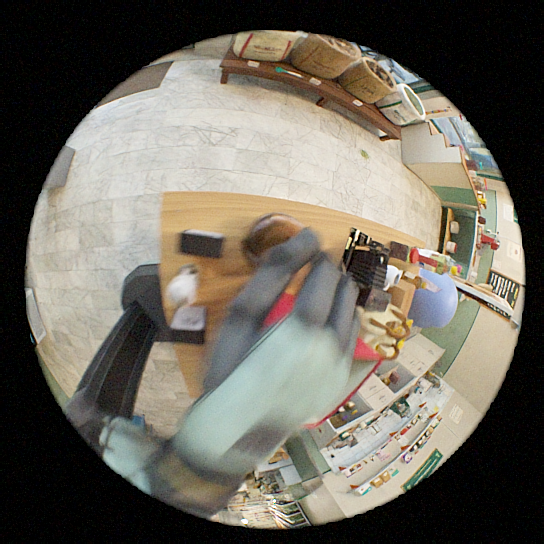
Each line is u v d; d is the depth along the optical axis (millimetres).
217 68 578
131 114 537
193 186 969
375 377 1868
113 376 405
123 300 806
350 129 1118
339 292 125
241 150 976
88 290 866
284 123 972
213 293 447
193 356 490
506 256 911
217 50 413
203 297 441
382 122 905
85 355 956
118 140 598
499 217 932
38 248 450
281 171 1115
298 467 1422
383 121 903
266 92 815
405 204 1620
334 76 579
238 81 705
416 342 2586
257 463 71
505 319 883
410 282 642
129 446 80
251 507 2348
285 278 107
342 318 107
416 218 1772
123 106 451
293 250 109
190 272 368
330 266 116
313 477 1055
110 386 359
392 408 1544
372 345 545
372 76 430
